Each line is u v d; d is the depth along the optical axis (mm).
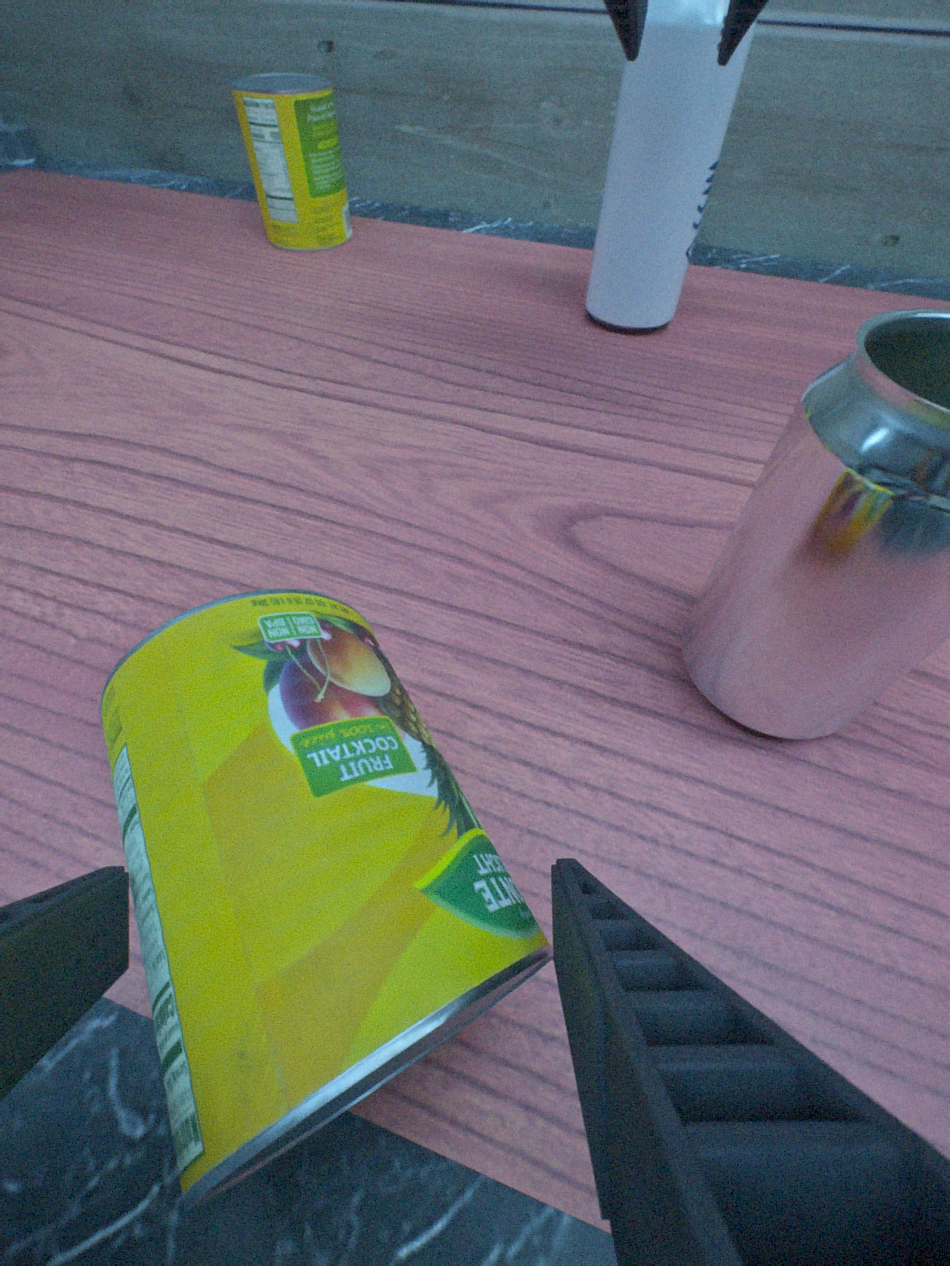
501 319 404
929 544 120
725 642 178
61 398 325
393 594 236
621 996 62
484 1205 126
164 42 536
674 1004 61
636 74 297
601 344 383
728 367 367
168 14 518
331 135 435
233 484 279
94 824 174
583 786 185
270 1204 125
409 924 93
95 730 194
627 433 316
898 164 440
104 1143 131
